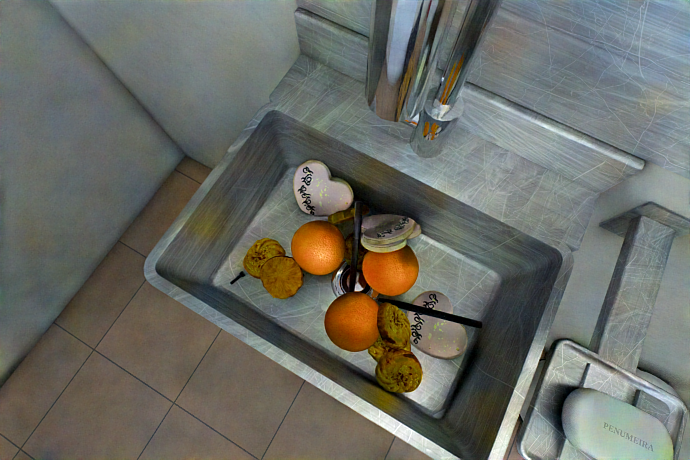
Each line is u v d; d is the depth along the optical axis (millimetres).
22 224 917
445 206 412
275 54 492
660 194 363
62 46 802
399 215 494
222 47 547
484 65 333
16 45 725
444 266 494
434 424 402
